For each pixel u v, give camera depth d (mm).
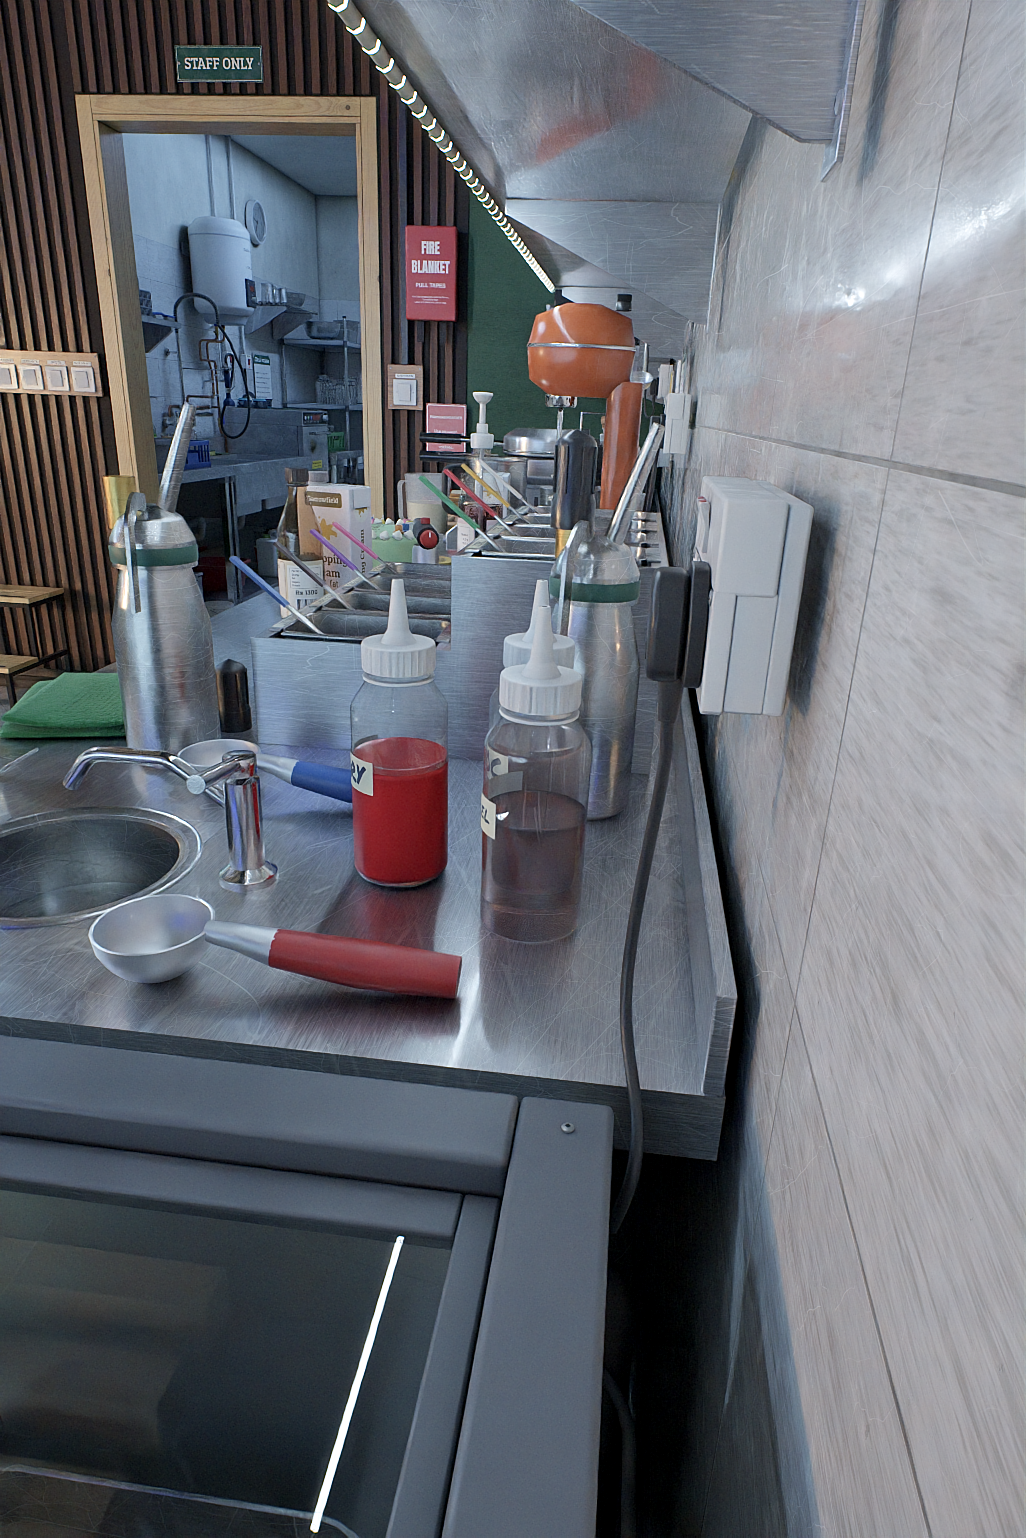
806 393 442
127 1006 500
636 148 809
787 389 502
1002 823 181
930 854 220
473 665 835
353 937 573
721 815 647
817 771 350
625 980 455
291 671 858
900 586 262
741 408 735
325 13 2966
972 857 194
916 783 234
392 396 3344
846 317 364
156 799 757
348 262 7504
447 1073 466
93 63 3085
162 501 762
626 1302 729
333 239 7456
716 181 910
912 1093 219
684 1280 643
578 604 689
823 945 319
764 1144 395
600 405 3297
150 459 3671
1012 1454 156
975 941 189
